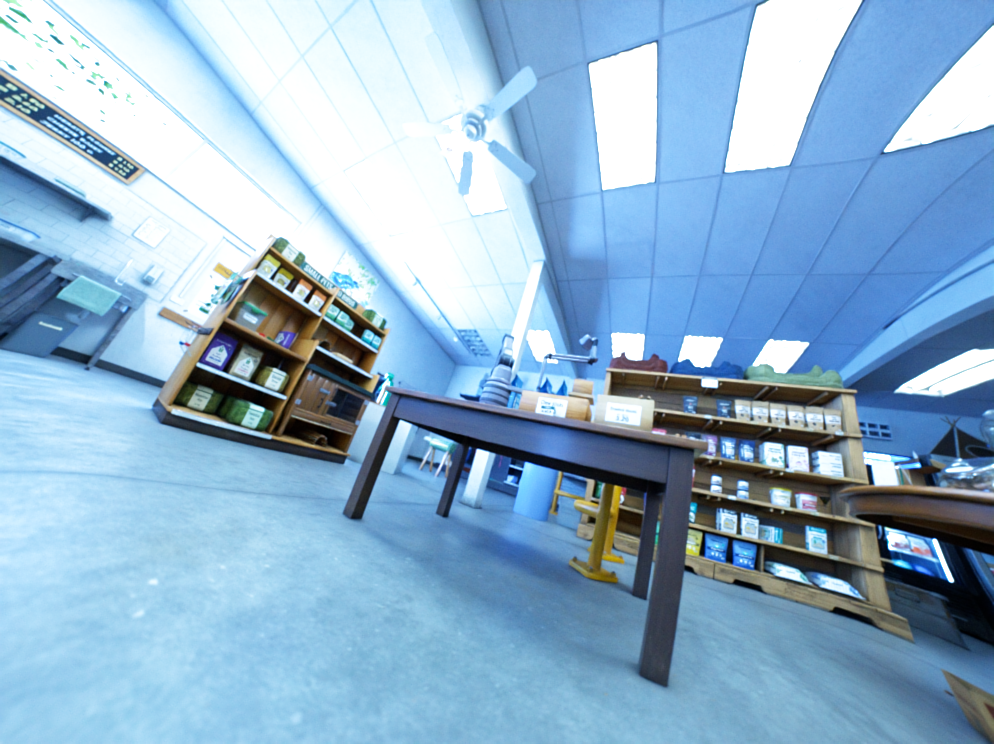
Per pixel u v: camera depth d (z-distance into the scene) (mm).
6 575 375
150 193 2679
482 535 1768
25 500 518
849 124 1758
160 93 2618
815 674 807
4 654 299
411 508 1902
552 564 1545
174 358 3068
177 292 3032
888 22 1416
